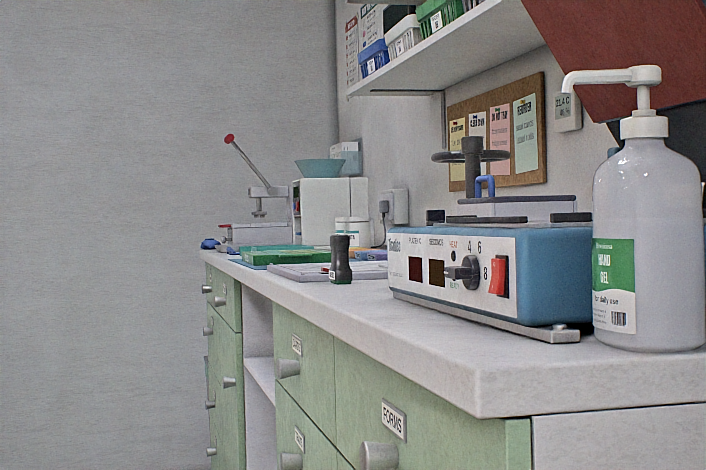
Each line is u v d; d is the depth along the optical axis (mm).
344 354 1077
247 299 2345
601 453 615
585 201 1777
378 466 852
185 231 3671
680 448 628
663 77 912
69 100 3484
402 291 1035
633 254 637
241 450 2356
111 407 3555
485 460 639
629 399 619
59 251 3472
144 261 3604
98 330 3533
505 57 2061
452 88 2503
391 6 2894
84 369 3512
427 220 1272
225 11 3735
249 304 2346
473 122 2319
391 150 3123
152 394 3620
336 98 3940
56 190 3466
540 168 1943
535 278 710
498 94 2155
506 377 599
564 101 1806
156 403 3627
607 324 664
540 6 1036
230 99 3745
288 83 3849
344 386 1083
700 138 957
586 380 612
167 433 3646
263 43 3803
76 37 3493
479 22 1678
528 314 710
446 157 1680
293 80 3858
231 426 2528
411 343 737
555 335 691
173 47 3647
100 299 3535
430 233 929
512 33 1788
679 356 628
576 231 720
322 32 3911
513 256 721
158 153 3625
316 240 2701
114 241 3556
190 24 3675
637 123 658
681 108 955
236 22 3754
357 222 2467
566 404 609
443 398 663
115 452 3562
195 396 3692
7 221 3395
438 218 1274
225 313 2606
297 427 1424
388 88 2509
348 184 2720
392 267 1069
